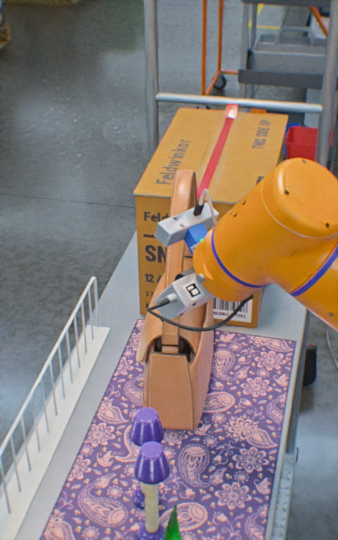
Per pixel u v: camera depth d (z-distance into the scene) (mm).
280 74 3745
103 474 1162
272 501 1120
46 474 1165
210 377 1340
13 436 2592
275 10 6780
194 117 1620
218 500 1120
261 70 3832
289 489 2082
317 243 857
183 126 1582
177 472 1164
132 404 1286
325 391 2760
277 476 1158
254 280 928
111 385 1325
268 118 1612
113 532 1076
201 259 965
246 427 1240
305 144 3671
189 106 4974
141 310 1485
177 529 826
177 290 985
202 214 1032
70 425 1249
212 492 1133
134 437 1033
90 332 1444
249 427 1240
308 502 2355
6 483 1152
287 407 1279
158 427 1030
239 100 1662
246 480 1151
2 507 1111
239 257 907
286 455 2177
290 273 888
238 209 902
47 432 1231
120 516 1098
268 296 1539
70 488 1141
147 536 1051
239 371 1352
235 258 912
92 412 1273
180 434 1229
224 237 918
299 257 876
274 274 901
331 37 1541
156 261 1415
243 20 3657
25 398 2744
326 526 2282
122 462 1182
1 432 2608
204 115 1628
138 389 1316
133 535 1072
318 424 2626
